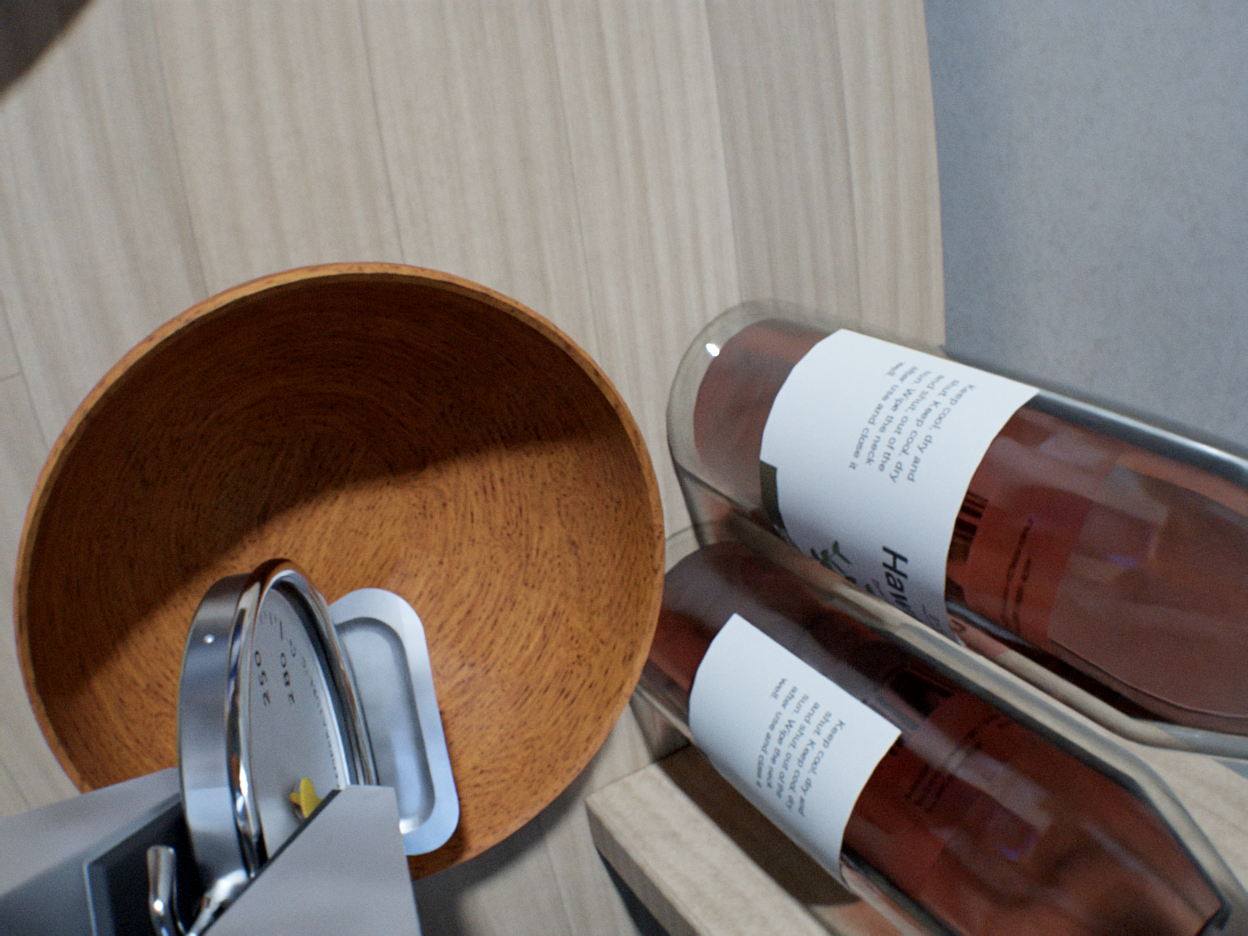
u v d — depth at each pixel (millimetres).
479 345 167
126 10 141
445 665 200
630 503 177
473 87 183
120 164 151
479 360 172
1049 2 218
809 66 222
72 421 116
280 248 173
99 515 146
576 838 264
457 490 195
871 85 234
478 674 199
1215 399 217
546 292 207
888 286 259
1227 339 208
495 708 196
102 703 147
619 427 165
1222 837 195
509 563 199
